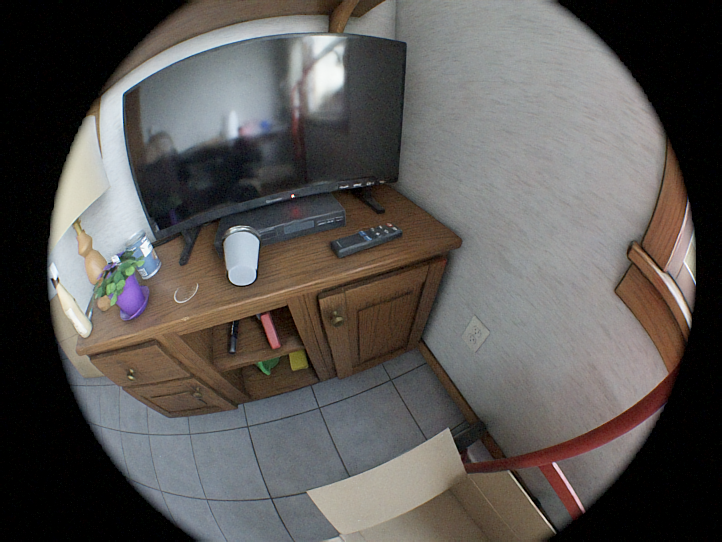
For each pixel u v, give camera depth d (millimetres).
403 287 535
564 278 304
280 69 319
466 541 186
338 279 417
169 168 327
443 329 734
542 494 278
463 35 273
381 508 206
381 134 524
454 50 321
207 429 559
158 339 317
